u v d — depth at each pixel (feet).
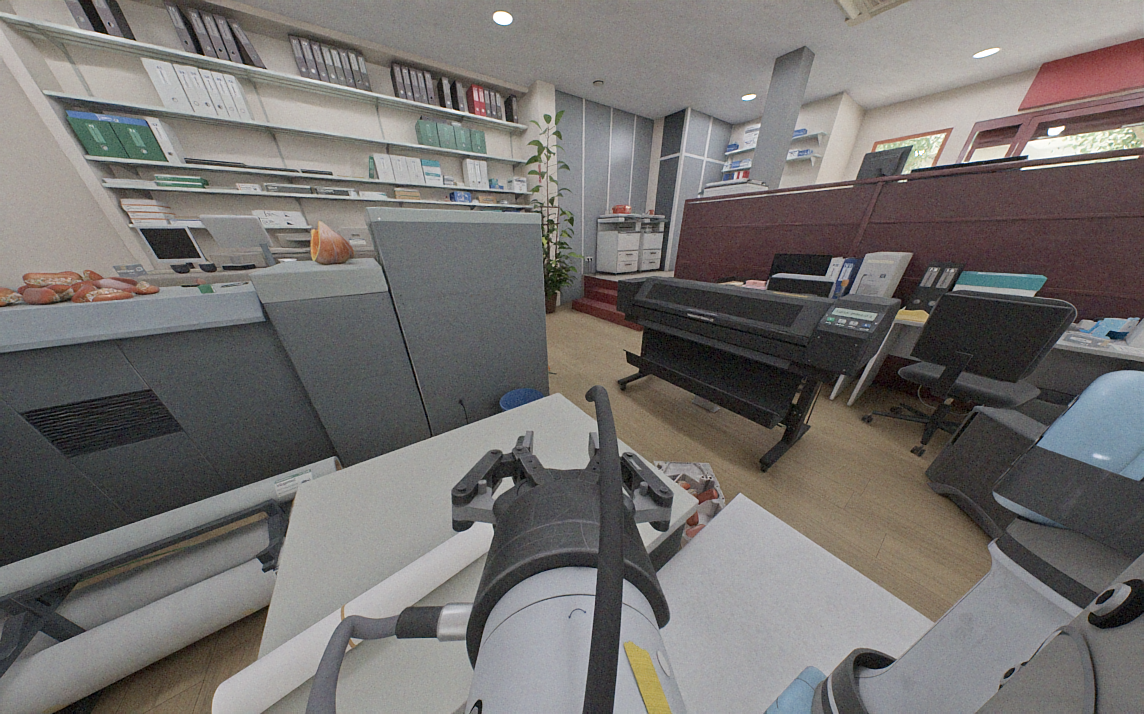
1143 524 0.310
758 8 9.060
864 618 1.254
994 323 4.723
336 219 12.473
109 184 8.552
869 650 0.593
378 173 11.956
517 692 0.212
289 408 4.701
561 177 15.739
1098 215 5.395
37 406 3.325
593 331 13.380
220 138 10.027
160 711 2.731
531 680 0.215
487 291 5.479
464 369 5.786
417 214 4.406
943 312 5.206
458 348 5.555
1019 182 5.951
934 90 14.406
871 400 7.688
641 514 0.544
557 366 9.842
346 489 1.717
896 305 4.064
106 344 3.445
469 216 4.832
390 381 5.057
